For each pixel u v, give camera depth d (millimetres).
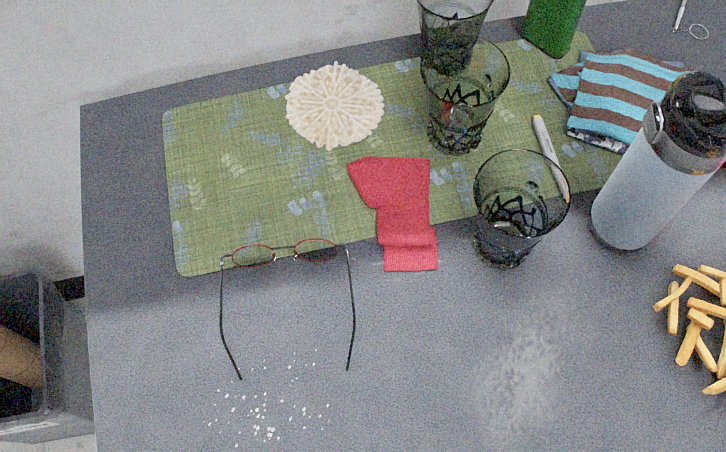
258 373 689
